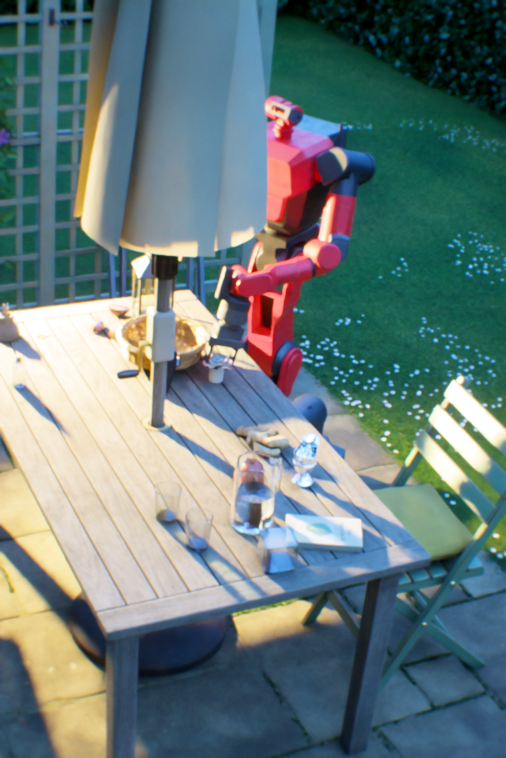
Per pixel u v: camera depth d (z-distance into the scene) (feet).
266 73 17.104
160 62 9.168
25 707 11.272
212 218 9.680
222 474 10.690
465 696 11.883
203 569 9.492
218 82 9.236
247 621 12.682
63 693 11.492
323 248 11.806
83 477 10.472
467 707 11.741
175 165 9.468
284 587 9.374
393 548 9.925
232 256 20.989
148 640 12.008
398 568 9.751
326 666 12.150
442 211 23.815
